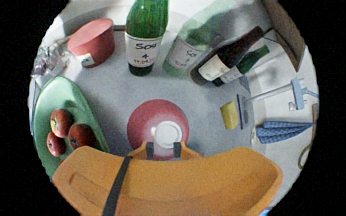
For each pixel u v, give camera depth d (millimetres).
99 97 141
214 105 262
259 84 450
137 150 80
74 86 60
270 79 339
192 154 78
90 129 101
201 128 222
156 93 197
